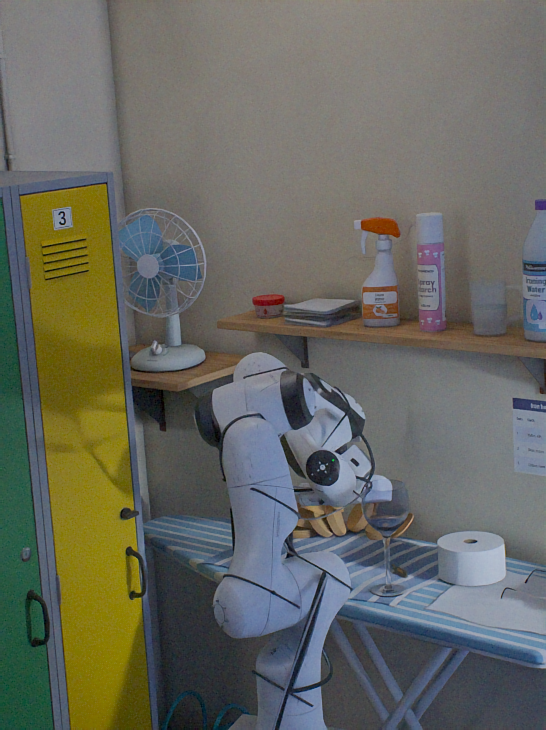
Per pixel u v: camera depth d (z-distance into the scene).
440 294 2.866
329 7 3.009
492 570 2.815
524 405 2.903
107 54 3.423
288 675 2.349
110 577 2.976
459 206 2.906
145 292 3.257
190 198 3.367
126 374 2.961
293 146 3.142
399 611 2.716
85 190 2.824
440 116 2.892
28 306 2.730
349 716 3.384
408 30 2.899
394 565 2.950
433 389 3.038
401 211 2.997
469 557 2.802
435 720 3.222
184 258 3.200
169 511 3.632
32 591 2.797
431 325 2.875
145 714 3.101
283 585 2.319
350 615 2.756
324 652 2.454
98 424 2.908
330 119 3.065
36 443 2.777
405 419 3.101
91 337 2.871
